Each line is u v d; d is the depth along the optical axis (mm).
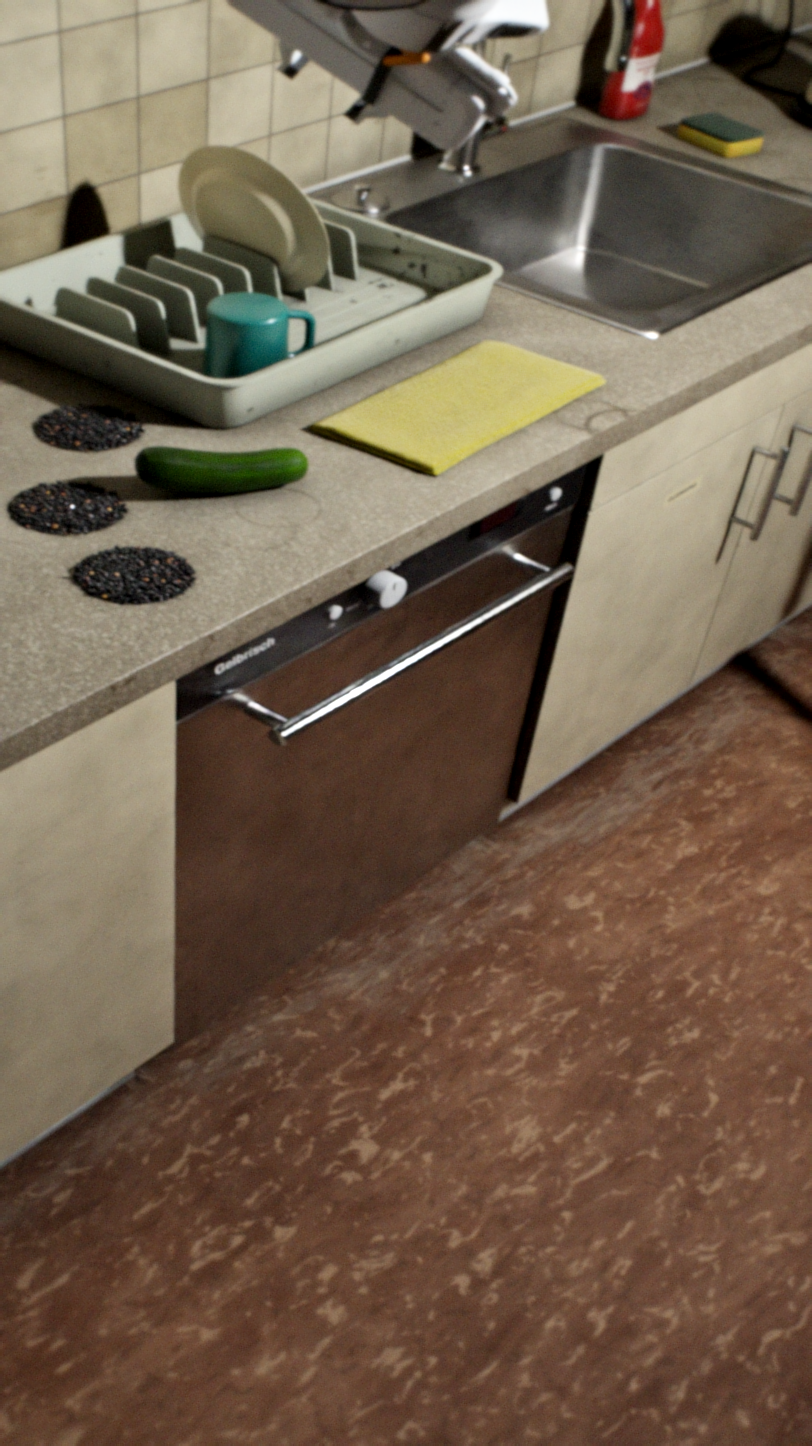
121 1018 1828
